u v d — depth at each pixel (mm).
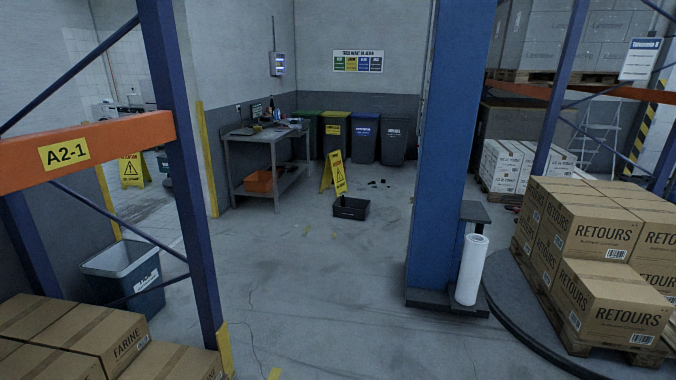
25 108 1331
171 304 2317
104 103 6277
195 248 1403
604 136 4922
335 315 2246
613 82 3698
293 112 5548
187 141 1250
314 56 5605
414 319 2224
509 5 4084
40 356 1346
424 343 2033
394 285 2563
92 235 2122
